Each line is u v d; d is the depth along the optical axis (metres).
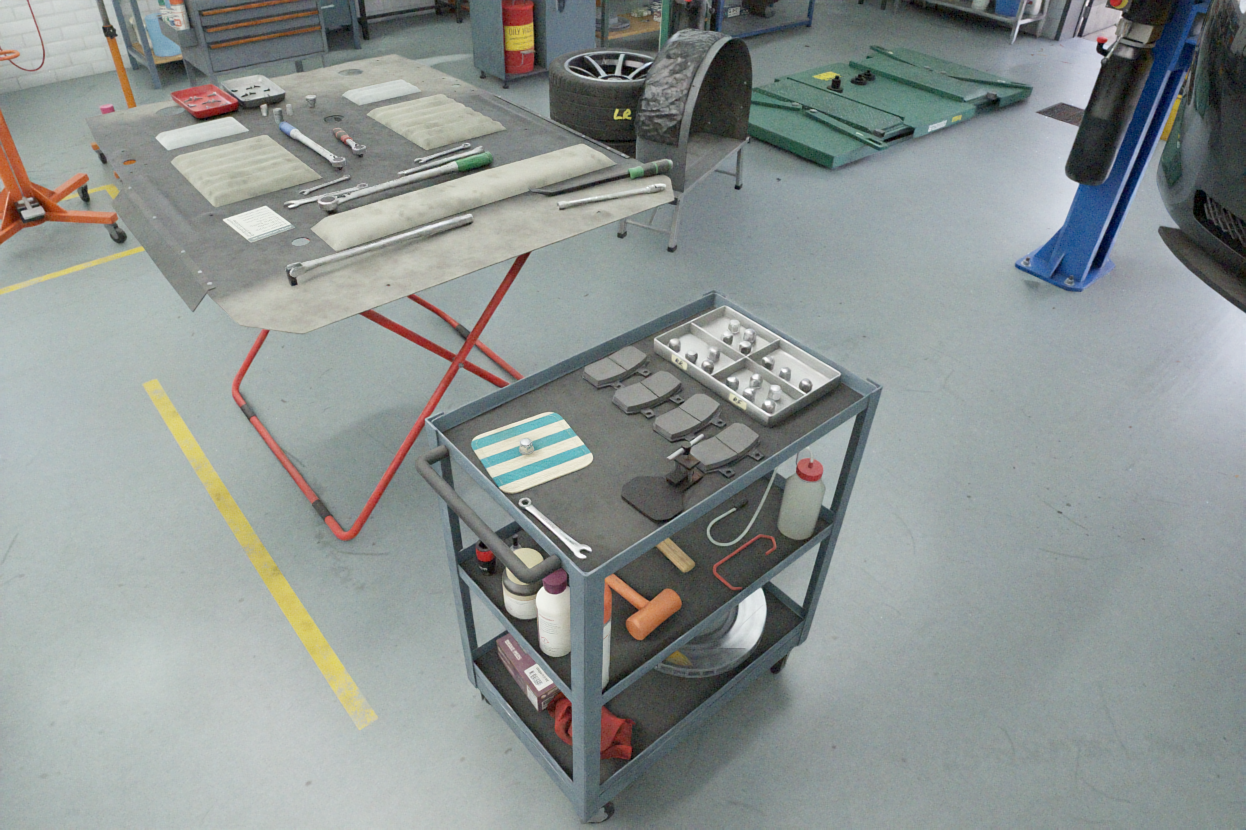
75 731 1.786
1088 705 1.932
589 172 2.067
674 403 1.449
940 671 2.001
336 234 1.728
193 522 2.296
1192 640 2.086
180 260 1.663
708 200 4.069
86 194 3.836
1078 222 3.427
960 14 7.575
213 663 1.945
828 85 5.302
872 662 2.017
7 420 2.606
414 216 1.802
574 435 1.368
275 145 2.124
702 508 1.230
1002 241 3.851
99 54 5.393
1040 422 2.784
